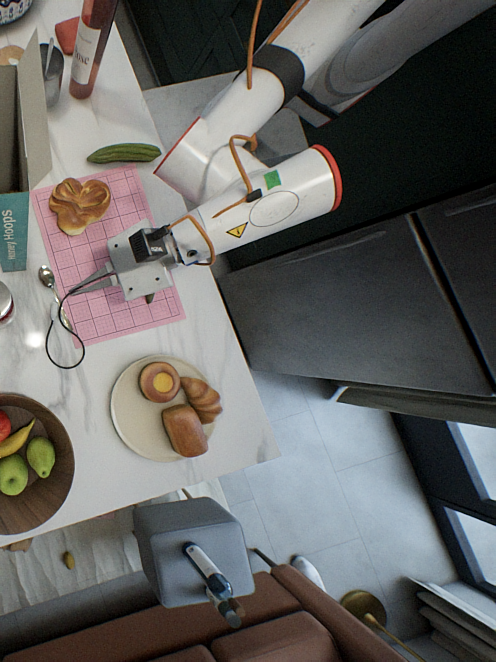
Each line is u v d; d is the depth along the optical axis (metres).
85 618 1.304
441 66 0.636
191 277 0.515
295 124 0.630
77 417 0.496
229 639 0.973
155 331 0.507
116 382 0.486
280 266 1.020
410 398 1.128
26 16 0.564
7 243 0.371
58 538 1.327
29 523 0.418
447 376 0.721
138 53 1.547
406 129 0.714
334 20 0.224
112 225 0.522
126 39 1.555
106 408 0.496
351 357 0.921
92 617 1.304
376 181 0.796
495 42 0.567
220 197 0.268
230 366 0.501
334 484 1.344
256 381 1.389
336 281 0.896
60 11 0.564
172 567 0.984
